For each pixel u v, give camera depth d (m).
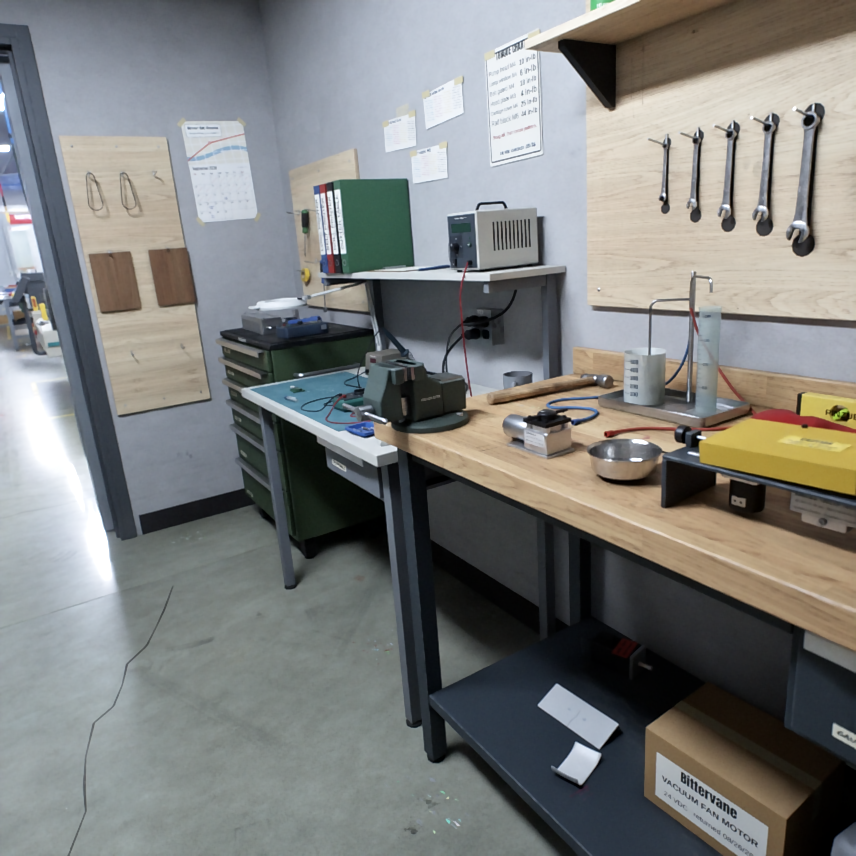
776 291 1.235
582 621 1.836
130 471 3.079
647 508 0.882
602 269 1.581
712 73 1.252
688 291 1.395
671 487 0.876
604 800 1.259
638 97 1.399
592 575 1.871
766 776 1.091
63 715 1.931
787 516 0.828
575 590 1.833
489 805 1.518
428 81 2.037
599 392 1.515
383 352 2.381
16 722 1.917
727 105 1.240
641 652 1.593
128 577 2.745
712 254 1.330
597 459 0.972
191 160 2.953
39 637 2.348
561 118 1.615
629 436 1.186
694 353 1.435
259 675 2.046
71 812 1.587
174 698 1.969
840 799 1.142
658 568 0.888
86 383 2.899
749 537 0.782
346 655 2.113
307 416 1.896
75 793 1.643
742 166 1.240
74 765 1.735
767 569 0.709
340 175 2.623
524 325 1.894
